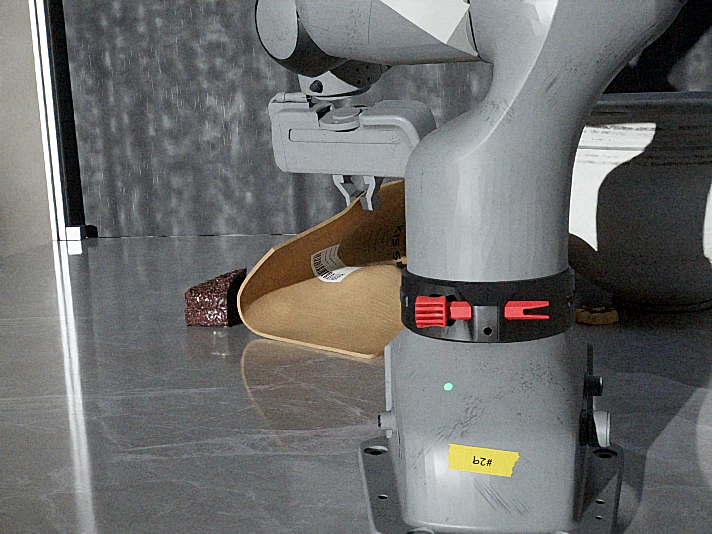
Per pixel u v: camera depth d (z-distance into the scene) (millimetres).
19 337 1073
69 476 663
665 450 670
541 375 564
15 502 622
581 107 576
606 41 551
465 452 535
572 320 607
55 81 1806
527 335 577
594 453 649
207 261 1541
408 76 1739
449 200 584
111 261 1577
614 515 553
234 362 937
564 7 540
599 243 1006
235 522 580
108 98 1826
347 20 591
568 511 536
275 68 1763
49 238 1955
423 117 968
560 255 604
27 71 1892
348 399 809
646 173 971
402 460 577
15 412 807
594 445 579
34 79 1893
